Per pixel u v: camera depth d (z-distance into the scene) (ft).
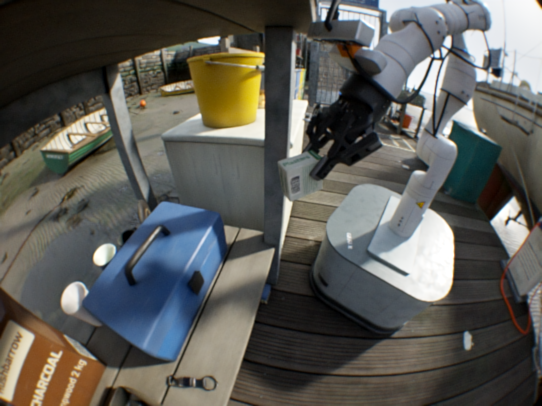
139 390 0.792
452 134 3.913
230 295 1.505
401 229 1.725
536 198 1.983
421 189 1.416
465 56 0.684
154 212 1.569
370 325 1.825
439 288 1.263
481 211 3.504
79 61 0.598
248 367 1.631
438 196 4.021
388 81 0.638
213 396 0.865
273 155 1.331
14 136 0.534
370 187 2.523
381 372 1.432
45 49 0.231
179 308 1.068
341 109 0.831
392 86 0.649
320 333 1.933
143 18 0.407
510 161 3.316
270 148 1.304
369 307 1.718
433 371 1.225
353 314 1.946
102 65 1.030
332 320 2.038
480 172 3.230
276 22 0.729
